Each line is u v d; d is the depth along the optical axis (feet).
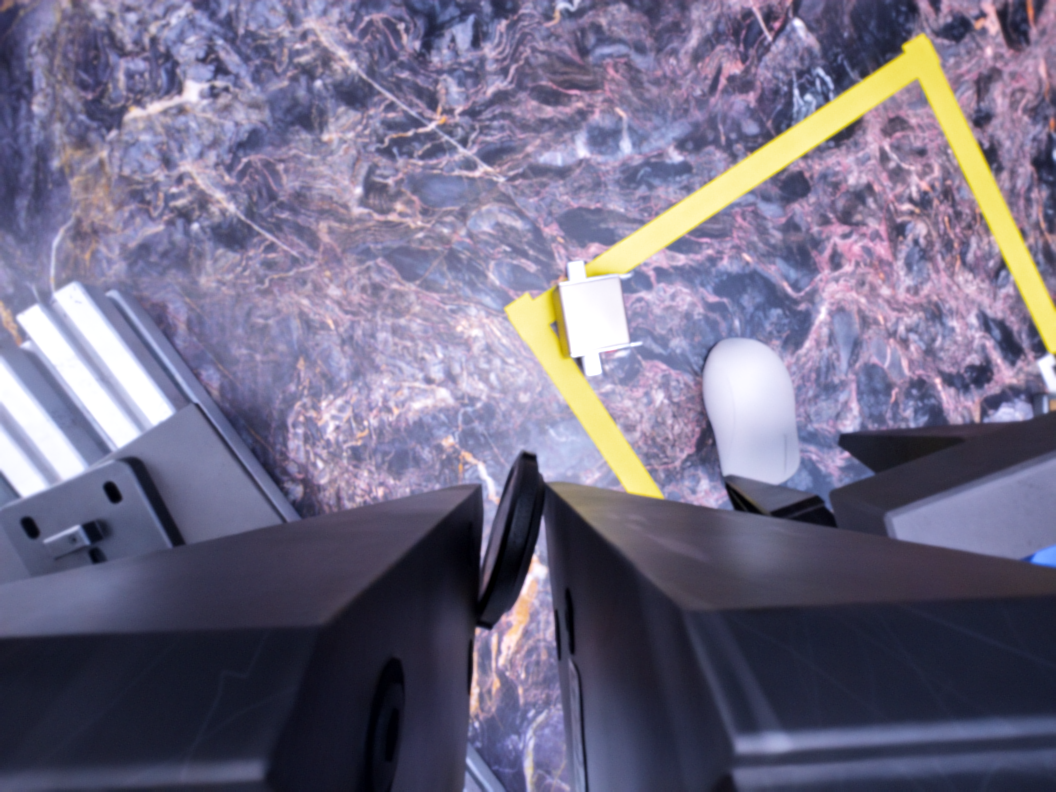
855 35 1.038
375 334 0.957
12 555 0.765
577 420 1.016
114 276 0.895
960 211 1.092
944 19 1.060
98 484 0.743
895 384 1.098
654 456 1.040
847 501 0.464
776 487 0.725
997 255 1.110
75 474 0.787
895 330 1.090
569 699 0.197
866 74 1.046
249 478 0.802
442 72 0.943
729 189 1.024
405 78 0.935
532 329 0.992
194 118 0.896
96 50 0.870
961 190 1.089
